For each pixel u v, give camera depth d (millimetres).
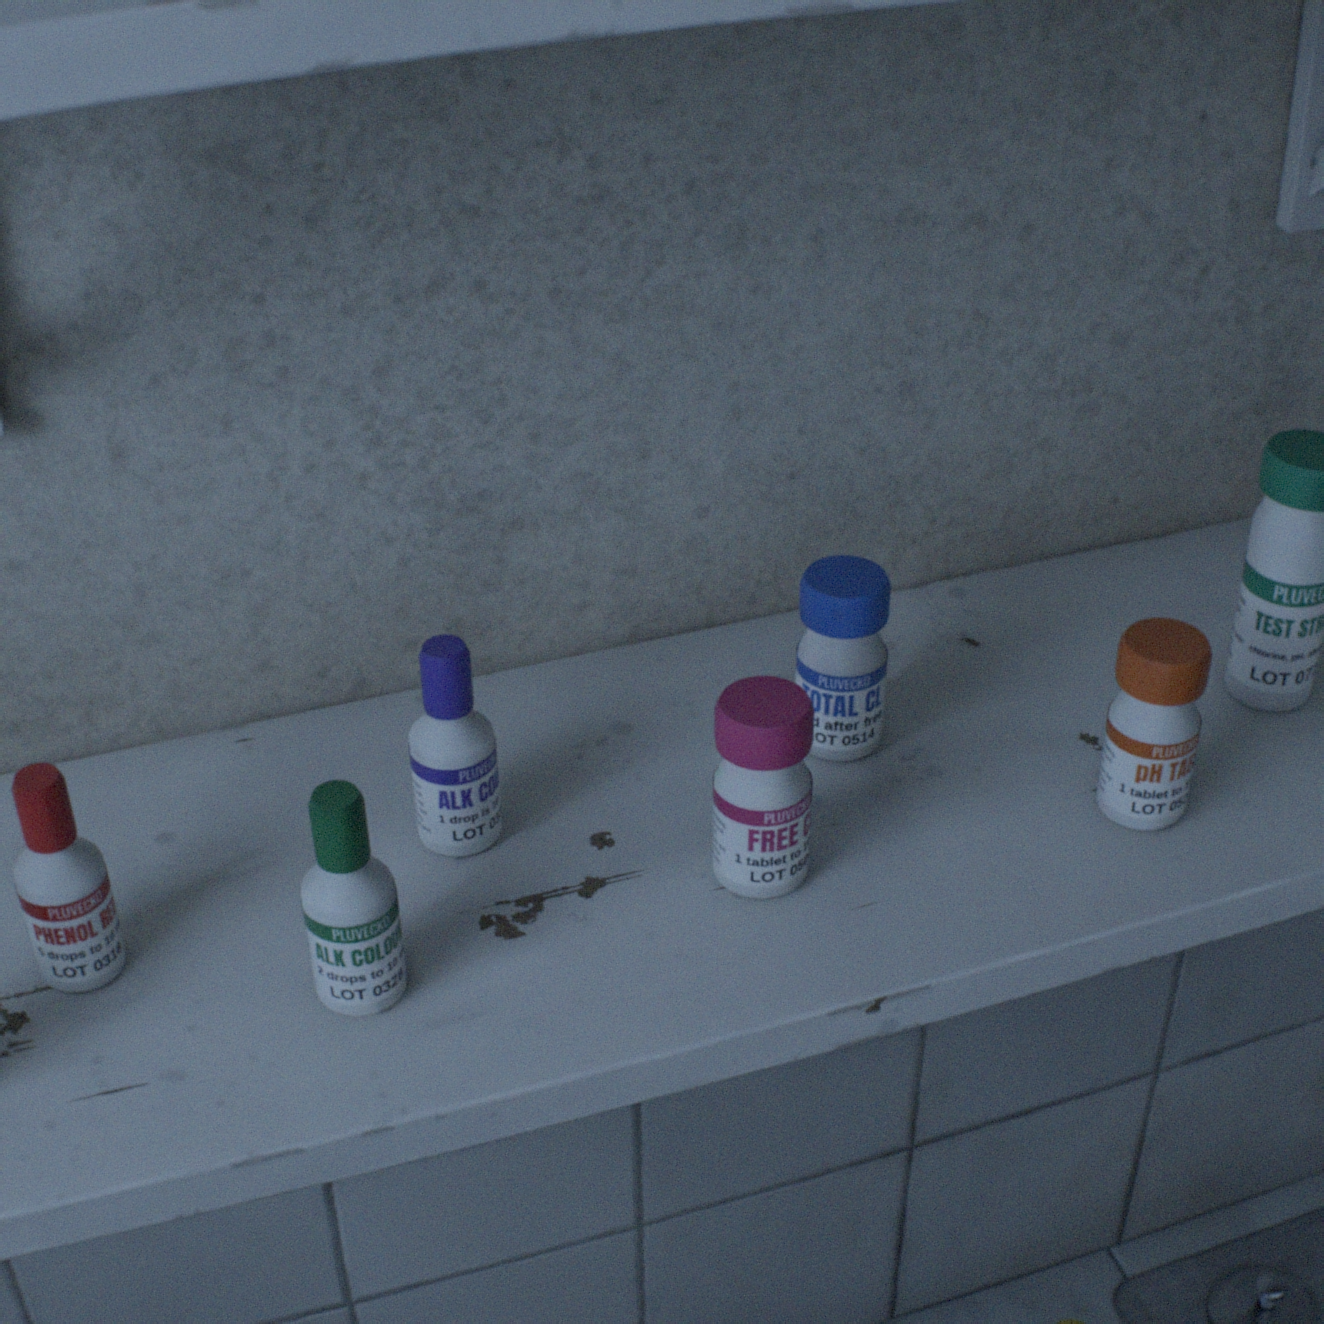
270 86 617
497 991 622
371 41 401
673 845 681
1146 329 789
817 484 776
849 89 686
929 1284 1098
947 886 661
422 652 641
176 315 649
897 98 695
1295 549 697
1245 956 1030
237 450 684
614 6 415
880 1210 1042
